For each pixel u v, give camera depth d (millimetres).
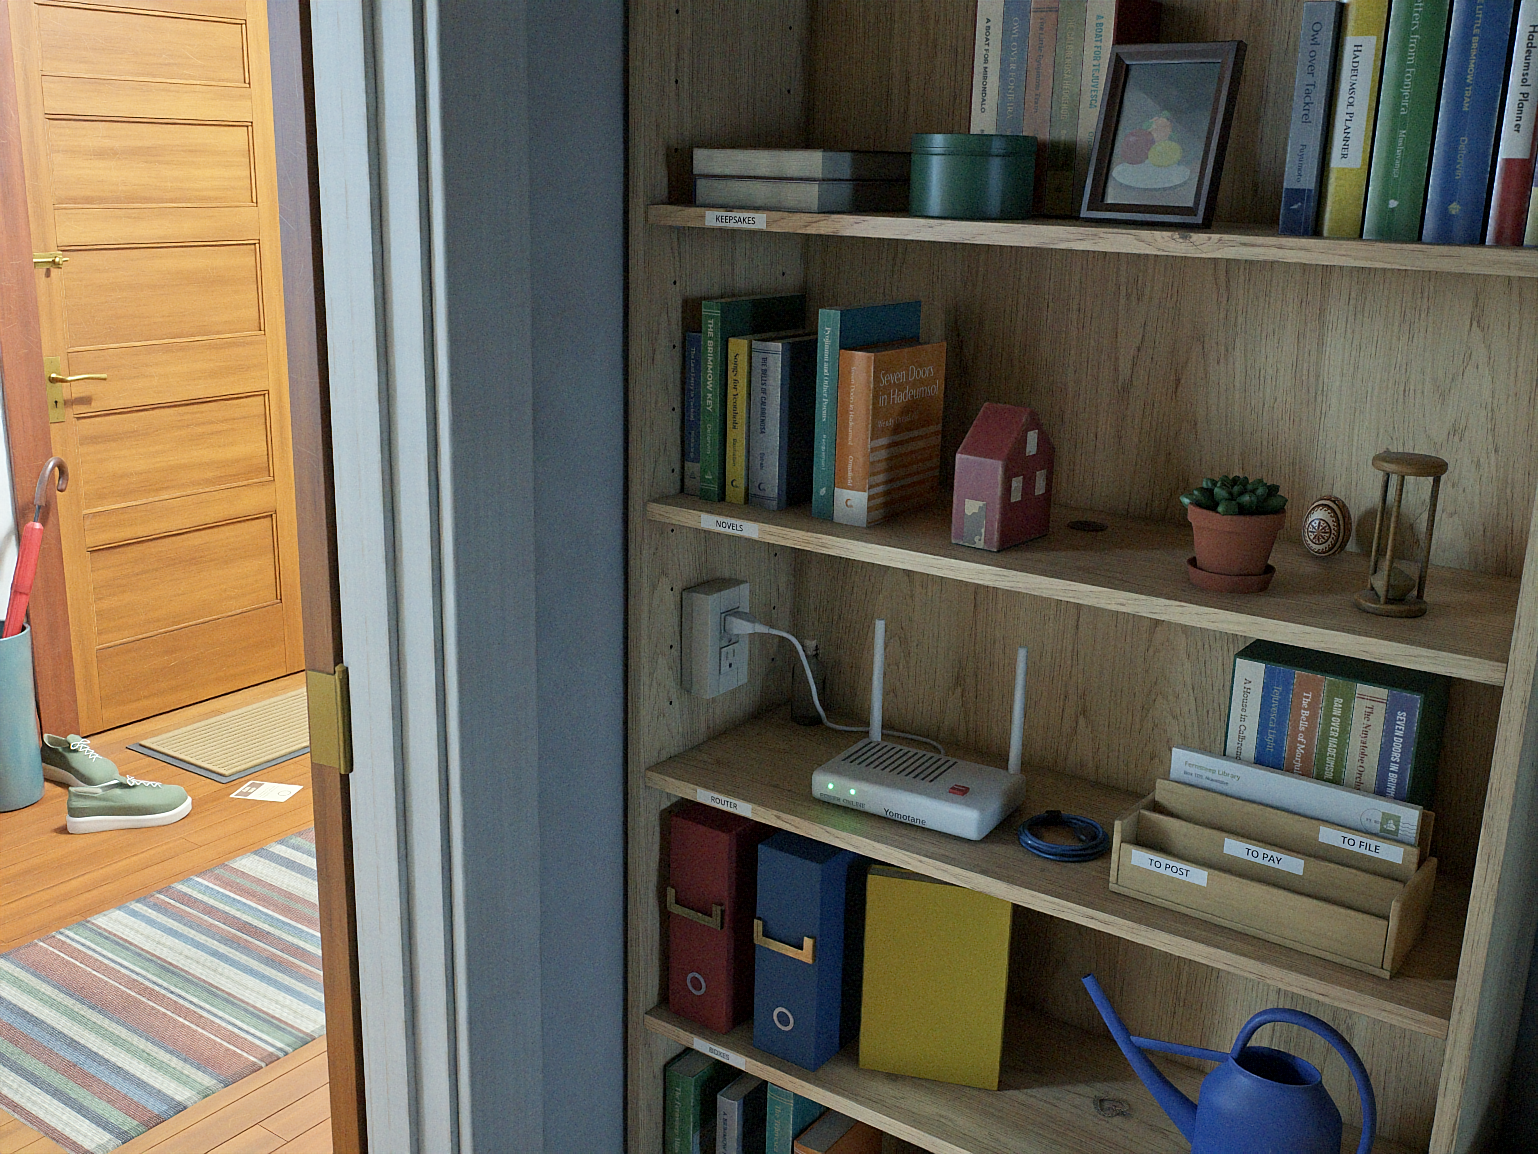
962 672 1713
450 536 1366
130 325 4158
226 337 4400
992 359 1613
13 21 3750
